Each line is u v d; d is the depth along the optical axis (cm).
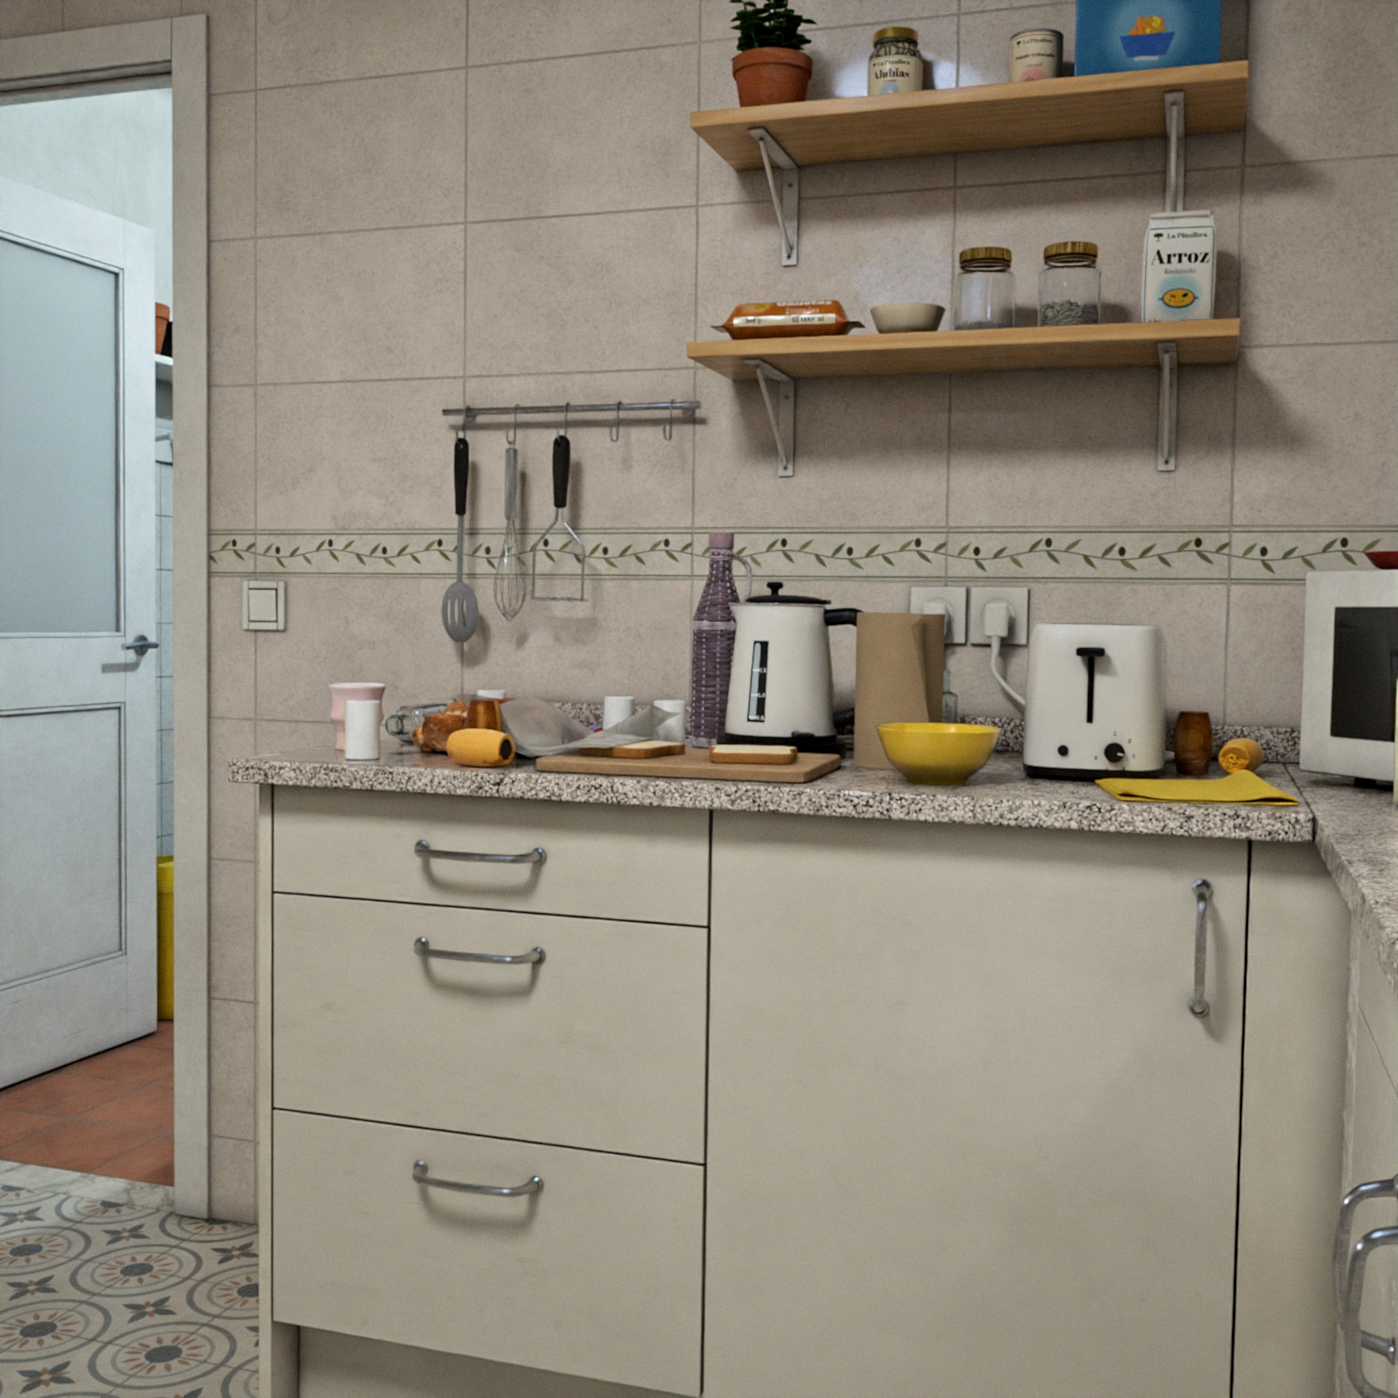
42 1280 247.3
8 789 343.6
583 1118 186.7
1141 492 218.5
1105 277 218.7
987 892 170.1
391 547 256.4
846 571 232.3
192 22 262.8
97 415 366.9
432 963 192.2
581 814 185.0
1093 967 166.9
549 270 245.3
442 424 252.4
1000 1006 170.2
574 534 238.8
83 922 367.1
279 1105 200.2
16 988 346.3
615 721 217.3
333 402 258.6
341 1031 196.8
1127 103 201.3
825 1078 176.9
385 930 194.1
